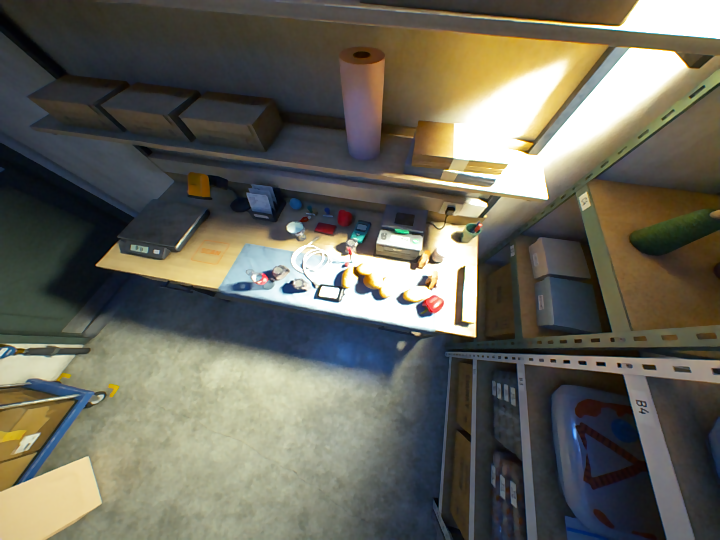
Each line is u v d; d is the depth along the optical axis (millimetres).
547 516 614
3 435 1085
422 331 871
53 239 1415
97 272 1668
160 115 601
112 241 1714
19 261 1304
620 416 642
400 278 946
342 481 1296
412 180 620
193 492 1266
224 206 1122
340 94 640
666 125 545
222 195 1157
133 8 543
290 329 1698
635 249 588
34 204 1311
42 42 660
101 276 1694
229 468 1316
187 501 1248
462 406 1283
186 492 1266
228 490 1272
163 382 1521
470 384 1248
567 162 705
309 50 556
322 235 1046
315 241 1030
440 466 1333
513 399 889
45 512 1081
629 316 503
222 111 610
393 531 1204
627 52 458
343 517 1226
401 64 547
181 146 672
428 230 1067
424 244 1029
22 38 645
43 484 1136
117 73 707
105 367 1560
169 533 1190
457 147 567
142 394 1487
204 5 327
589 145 644
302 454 1351
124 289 1827
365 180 949
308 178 961
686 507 357
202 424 1414
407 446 1375
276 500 1255
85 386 1504
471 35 477
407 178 619
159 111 607
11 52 707
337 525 1212
